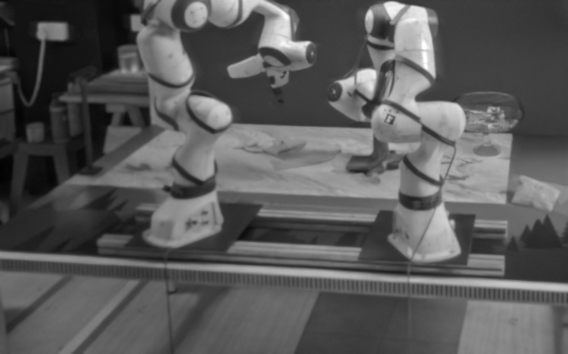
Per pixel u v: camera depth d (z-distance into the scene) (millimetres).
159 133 3166
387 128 2067
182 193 2180
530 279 2033
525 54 3077
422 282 2028
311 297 3371
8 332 3134
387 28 2216
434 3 3085
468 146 2993
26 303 3343
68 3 4215
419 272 2072
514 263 2115
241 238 2267
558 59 3064
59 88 4313
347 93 2548
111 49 4353
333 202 2506
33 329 3154
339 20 3145
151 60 2046
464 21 3083
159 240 2142
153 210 2369
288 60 2400
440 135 2084
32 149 3993
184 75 2101
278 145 2995
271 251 2113
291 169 2776
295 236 2277
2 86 4190
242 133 3154
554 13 3034
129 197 2554
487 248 2199
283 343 3046
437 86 3143
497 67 3099
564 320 3189
